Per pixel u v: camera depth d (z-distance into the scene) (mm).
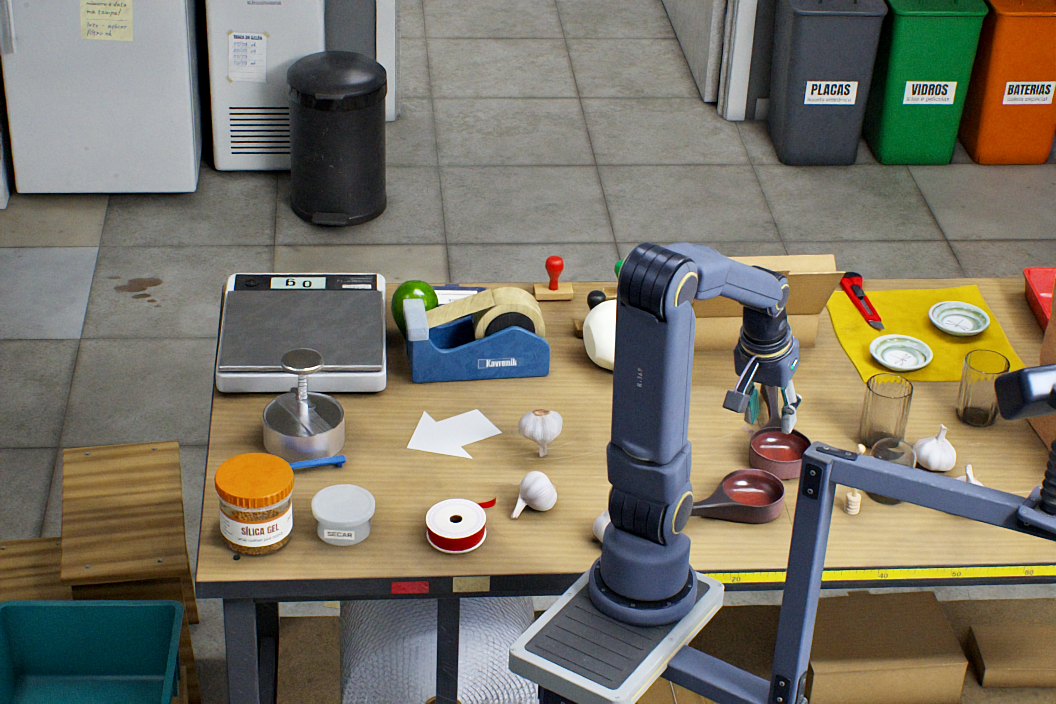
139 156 5124
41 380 4482
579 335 3023
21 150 5086
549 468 2734
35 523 4031
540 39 6254
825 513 2075
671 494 2216
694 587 2336
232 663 2610
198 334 4675
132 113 5055
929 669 3280
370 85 4984
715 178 5473
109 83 5005
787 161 5551
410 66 6038
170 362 4567
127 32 4931
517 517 2636
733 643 3451
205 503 2636
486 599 2827
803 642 2165
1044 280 3178
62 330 4667
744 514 2631
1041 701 3354
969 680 3392
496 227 5183
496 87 5931
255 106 5264
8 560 3583
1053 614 3553
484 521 2574
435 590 2536
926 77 5428
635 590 2293
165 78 5010
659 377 2117
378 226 5163
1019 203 5415
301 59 5075
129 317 4728
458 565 2544
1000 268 5098
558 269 3087
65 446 4266
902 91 5449
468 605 2796
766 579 2572
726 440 2809
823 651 3291
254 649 2601
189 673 3418
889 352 3011
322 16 5148
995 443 2829
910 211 5350
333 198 5108
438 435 2790
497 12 6430
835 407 2893
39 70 4969
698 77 5957
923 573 2589
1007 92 5475
